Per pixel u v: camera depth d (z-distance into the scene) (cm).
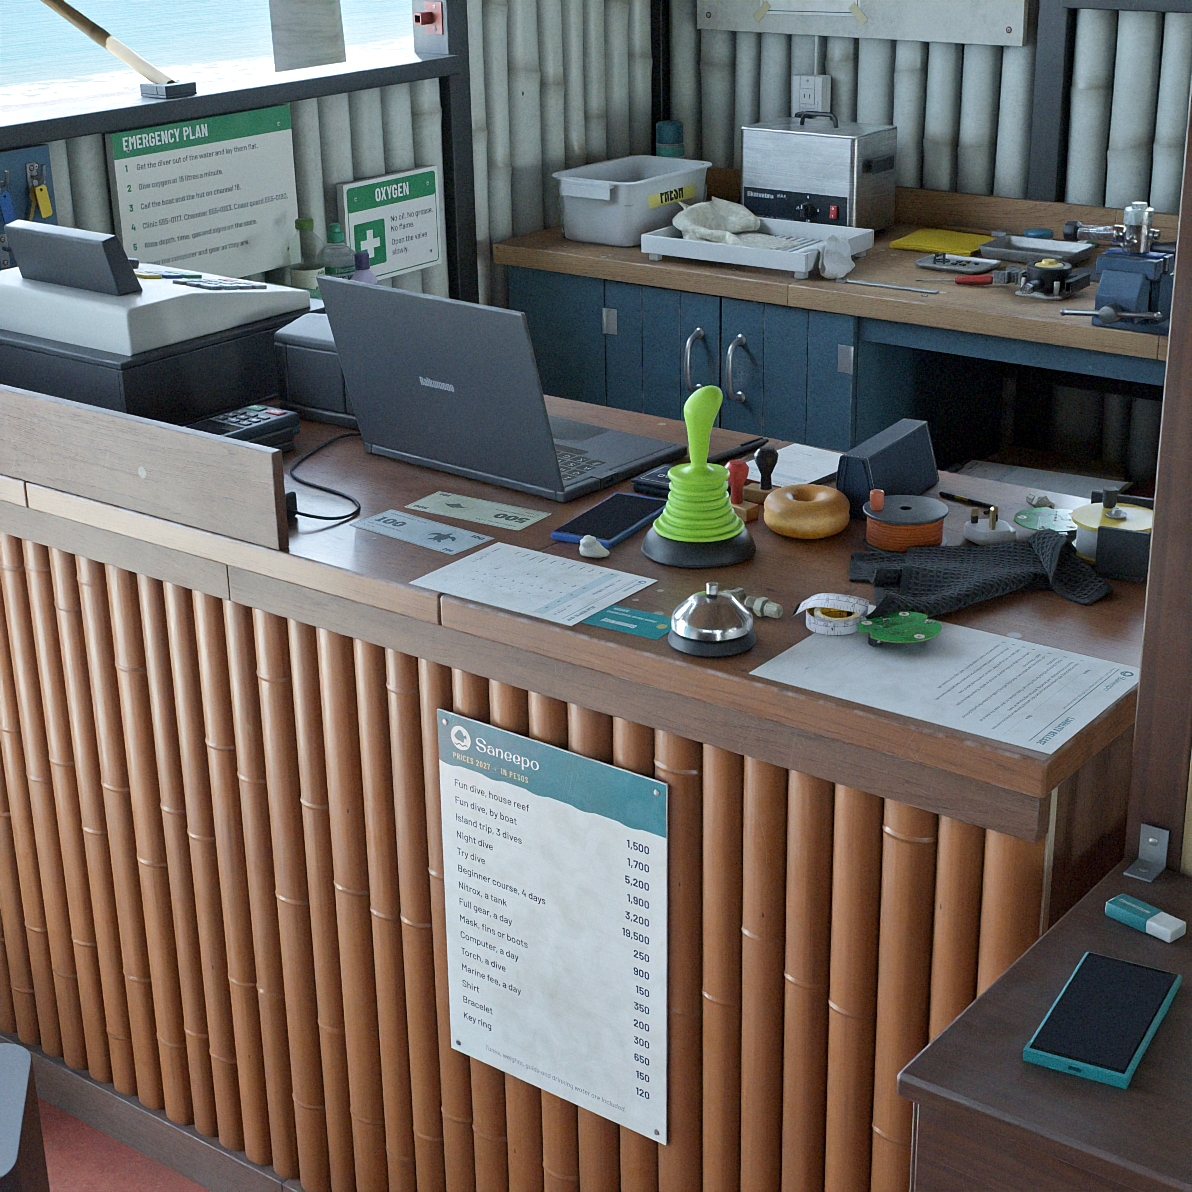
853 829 184.1
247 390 270.8
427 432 240.6
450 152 397.3
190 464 223.0
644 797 198.1
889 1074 190.2
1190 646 163.4
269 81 355.9
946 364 392.6
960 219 408.6
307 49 960.6
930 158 412.7
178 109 336.7
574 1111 220.8
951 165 412.2
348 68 371.7
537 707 204.3
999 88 406.5
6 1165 223.3
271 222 359.8
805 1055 196.3
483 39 401.7
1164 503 161.1
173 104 335.6
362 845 229.2
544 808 207.2
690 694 188.2
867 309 357.0
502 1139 229.5
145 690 245.7
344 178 375.9
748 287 371.0
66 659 252.5
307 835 233.8
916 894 182.2
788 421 375.9
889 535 212.7
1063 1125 137.7
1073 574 204.0
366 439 249.4
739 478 222.6
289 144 359.4
